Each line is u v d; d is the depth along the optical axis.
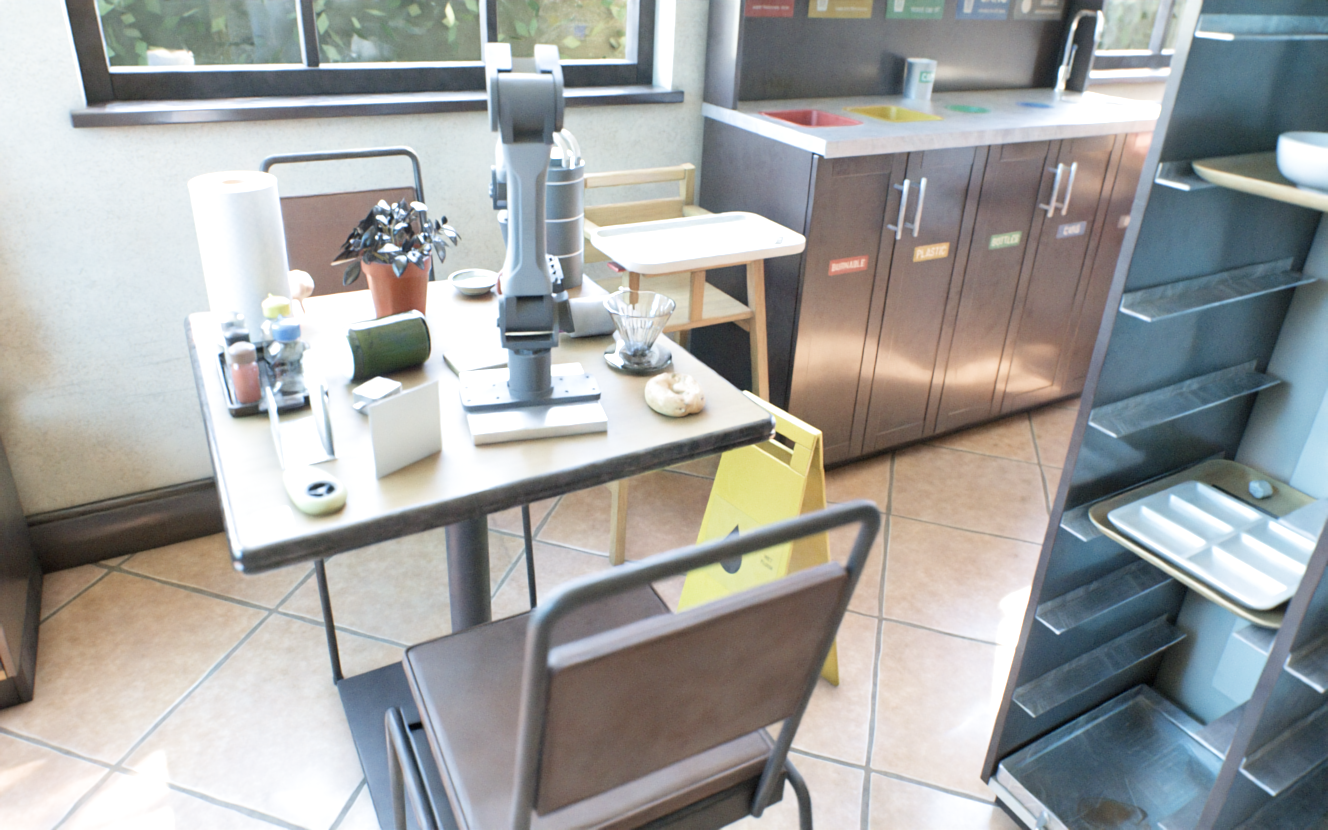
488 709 1.121
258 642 1.907
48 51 1.720
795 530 0.749
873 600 2.129
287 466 1.100
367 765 1.608
